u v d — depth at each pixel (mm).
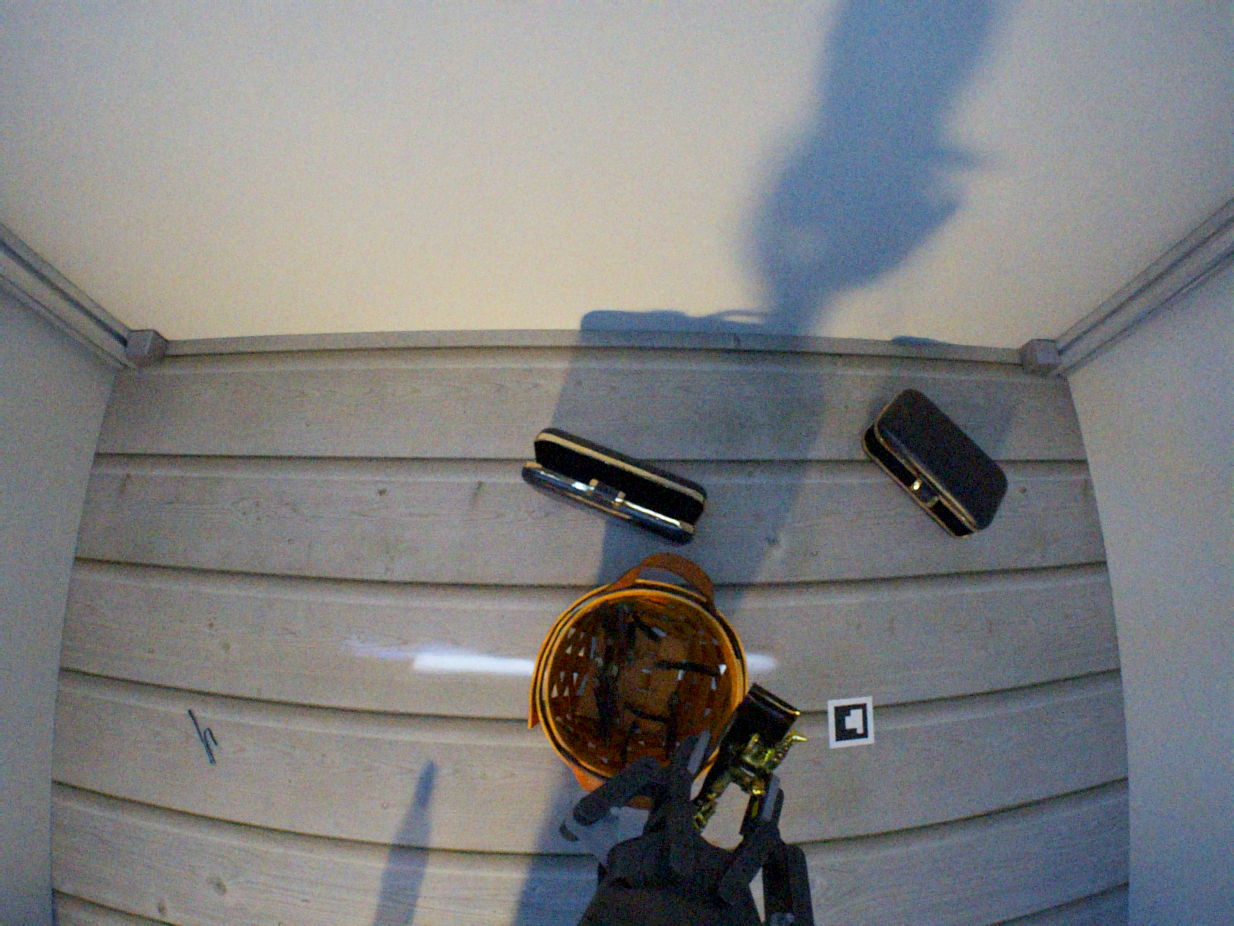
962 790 571
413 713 582
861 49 351
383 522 646
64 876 481
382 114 405
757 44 355
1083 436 714
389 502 654
